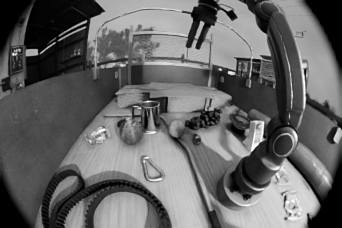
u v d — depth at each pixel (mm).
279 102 93
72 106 313
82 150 292
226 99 779
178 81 1134
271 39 61
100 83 589
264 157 113
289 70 54
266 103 495
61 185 128
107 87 720
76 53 1353
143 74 1045
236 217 114
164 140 414
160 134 449
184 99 627
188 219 140
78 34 1184
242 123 455
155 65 1018
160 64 1014
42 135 131
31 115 89
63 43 1124
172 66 1046
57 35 855
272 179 171
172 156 337
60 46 1124
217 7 132
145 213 152
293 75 50
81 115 389
